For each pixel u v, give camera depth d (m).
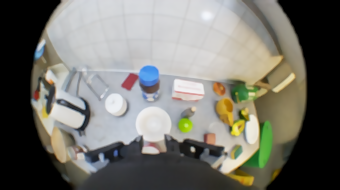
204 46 0.290
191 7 0.161
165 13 0.184
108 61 0.345
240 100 0.395
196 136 0.324
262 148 0.297
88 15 0.115
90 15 0.120
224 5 0.127
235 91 0.410
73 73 0.338
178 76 0.465
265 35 0.141
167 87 0.419
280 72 0.230
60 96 0.113
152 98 0.333
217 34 0.232
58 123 0.152
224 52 0.301
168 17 0.196
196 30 0.232
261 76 0.410
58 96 0.102
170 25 0.222
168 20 0.206
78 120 0.194
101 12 0.132
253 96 0.377
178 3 0.153
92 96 0.316
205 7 0.153
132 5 0.147
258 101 0.871
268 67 0.302
